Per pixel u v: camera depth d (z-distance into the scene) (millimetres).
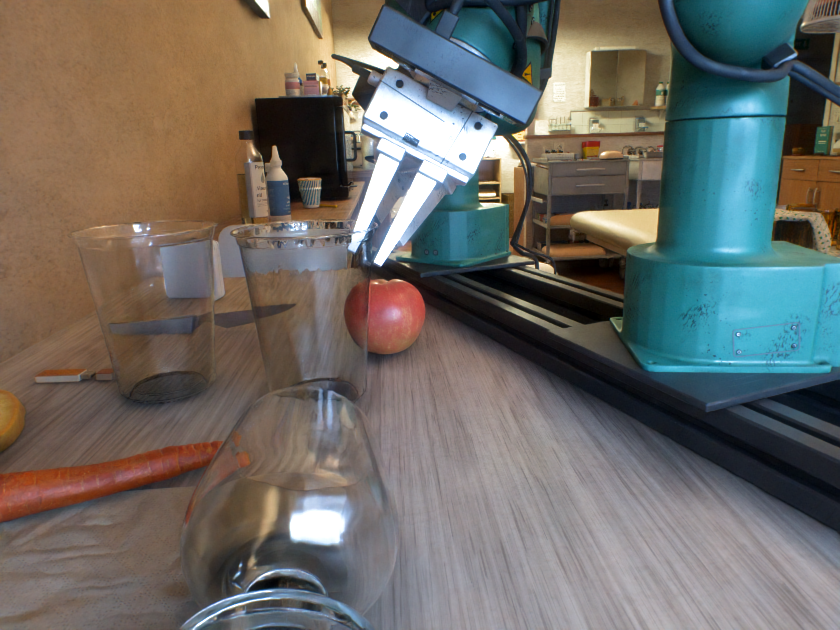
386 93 469
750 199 415
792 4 314
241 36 1952
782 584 285
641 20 6574
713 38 331
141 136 1091
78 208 853
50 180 784
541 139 4619
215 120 1592
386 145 472
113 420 486
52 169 790
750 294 410
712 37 330
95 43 929
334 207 1867
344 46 6421
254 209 1381
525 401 499
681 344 433
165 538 332
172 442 446
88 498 364
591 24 6547
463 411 483
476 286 737
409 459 411
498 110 418
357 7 6332
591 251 4393
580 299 684
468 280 772
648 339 453
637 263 455
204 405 510
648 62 6694
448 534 330
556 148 4628
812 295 406
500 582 292
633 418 462
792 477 344
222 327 741
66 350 670
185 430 465
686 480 375
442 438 439
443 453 417
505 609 275
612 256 4392
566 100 6735
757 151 407
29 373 601
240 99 1895
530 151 4636
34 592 294
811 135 6741
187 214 1327
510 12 461
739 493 359
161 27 1221
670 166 441
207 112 1521
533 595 283
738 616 267
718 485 368
